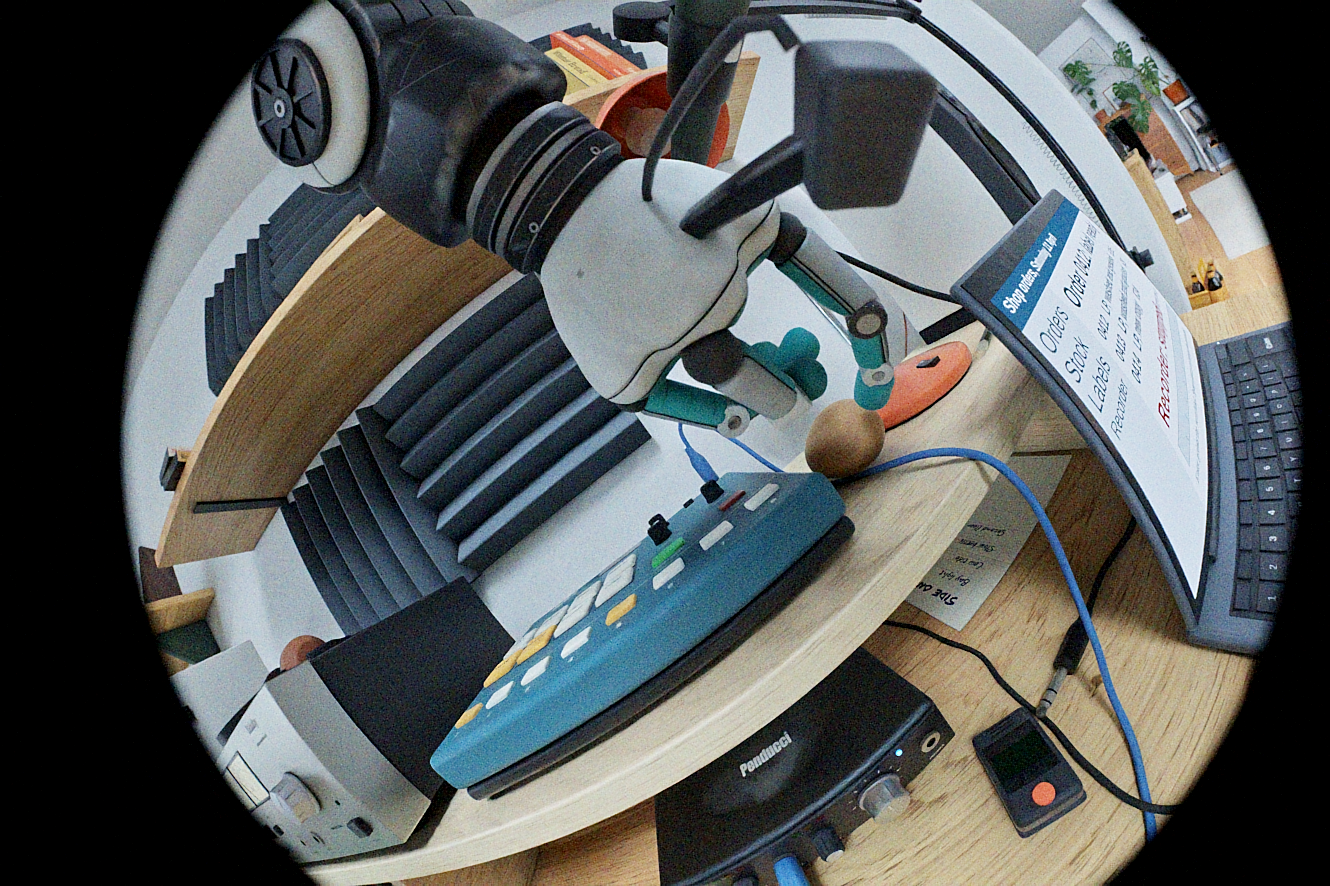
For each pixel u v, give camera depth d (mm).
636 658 116
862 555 132
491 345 354
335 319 223
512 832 78
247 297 271
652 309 84
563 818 84
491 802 96
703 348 90
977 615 181
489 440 348
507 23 424
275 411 212
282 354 185
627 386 106
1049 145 172
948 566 241
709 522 190
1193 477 70
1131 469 73
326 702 83
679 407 142
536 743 103
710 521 190
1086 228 144
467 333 355
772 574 130
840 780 111
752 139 484
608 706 113
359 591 304
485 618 268
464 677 194
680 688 126
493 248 89
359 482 304
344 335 247
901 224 292
